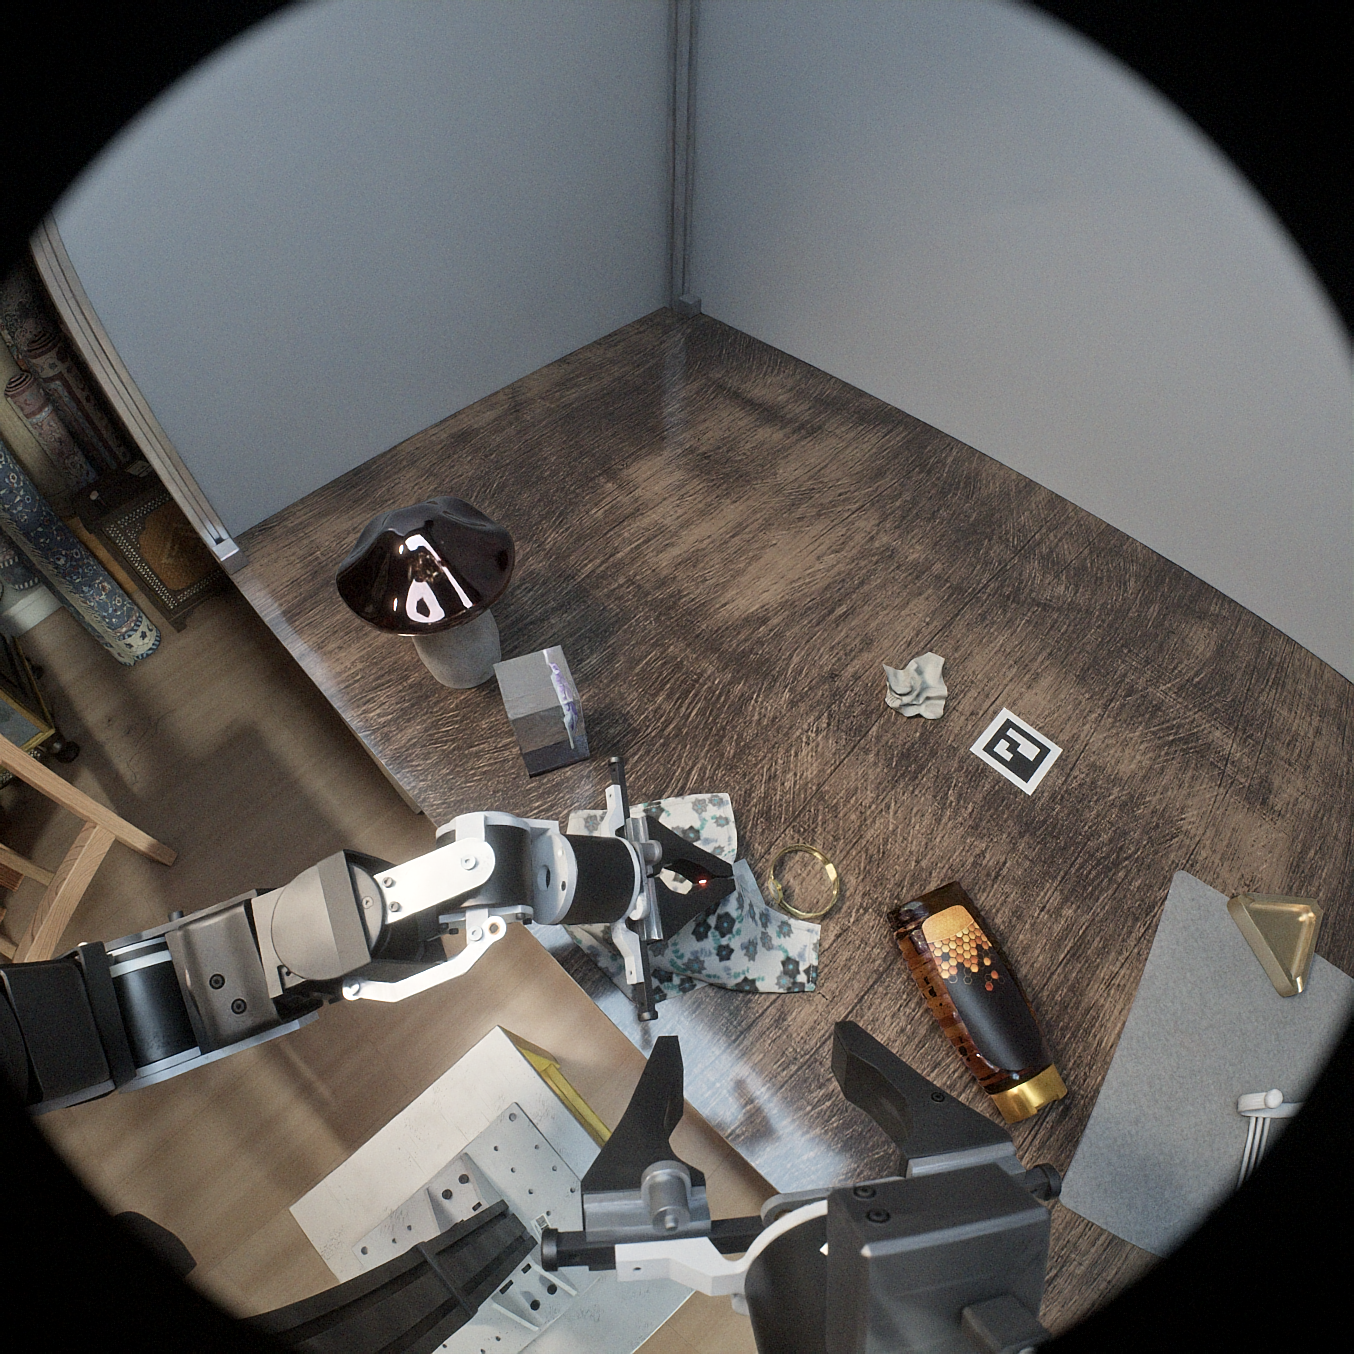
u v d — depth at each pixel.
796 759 0.640
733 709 0.671
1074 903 0.561
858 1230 0.119
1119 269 0.645
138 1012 0.326
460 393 0.933
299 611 0.739
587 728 0.658
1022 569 0.784
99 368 0.558
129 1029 0.321
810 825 0.603
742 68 0.785
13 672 1.417
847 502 0.845
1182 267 0.597
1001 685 0.690
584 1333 0.607
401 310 0.791
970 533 0.817
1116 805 0.613
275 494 0.815
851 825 0.603
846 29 0.667
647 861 0.456
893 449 0.908
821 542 0.804
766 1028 0.508
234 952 0.337
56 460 1.388
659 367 1.015
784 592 0.759
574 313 0.994
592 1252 0.191
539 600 0.750
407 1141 0.711
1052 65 0.552
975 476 0.879
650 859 0.450
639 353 1.038
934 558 0.792
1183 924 0.544
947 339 0.842
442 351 0.870
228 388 0.693
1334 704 0.678
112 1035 0.295
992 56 0.587
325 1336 0.246
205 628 1.723
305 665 0.698
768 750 0.645
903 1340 0.110
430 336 0.843
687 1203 0.193
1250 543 0.710
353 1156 0.699
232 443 0.734
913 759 0.641
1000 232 0.710
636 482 0.863
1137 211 0.595
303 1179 1.044
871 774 0.632
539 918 0.409
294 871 1.360
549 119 0.763
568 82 0.746
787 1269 0.168
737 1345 0.921
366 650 0.709
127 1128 1.060
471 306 0.859
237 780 1.475
